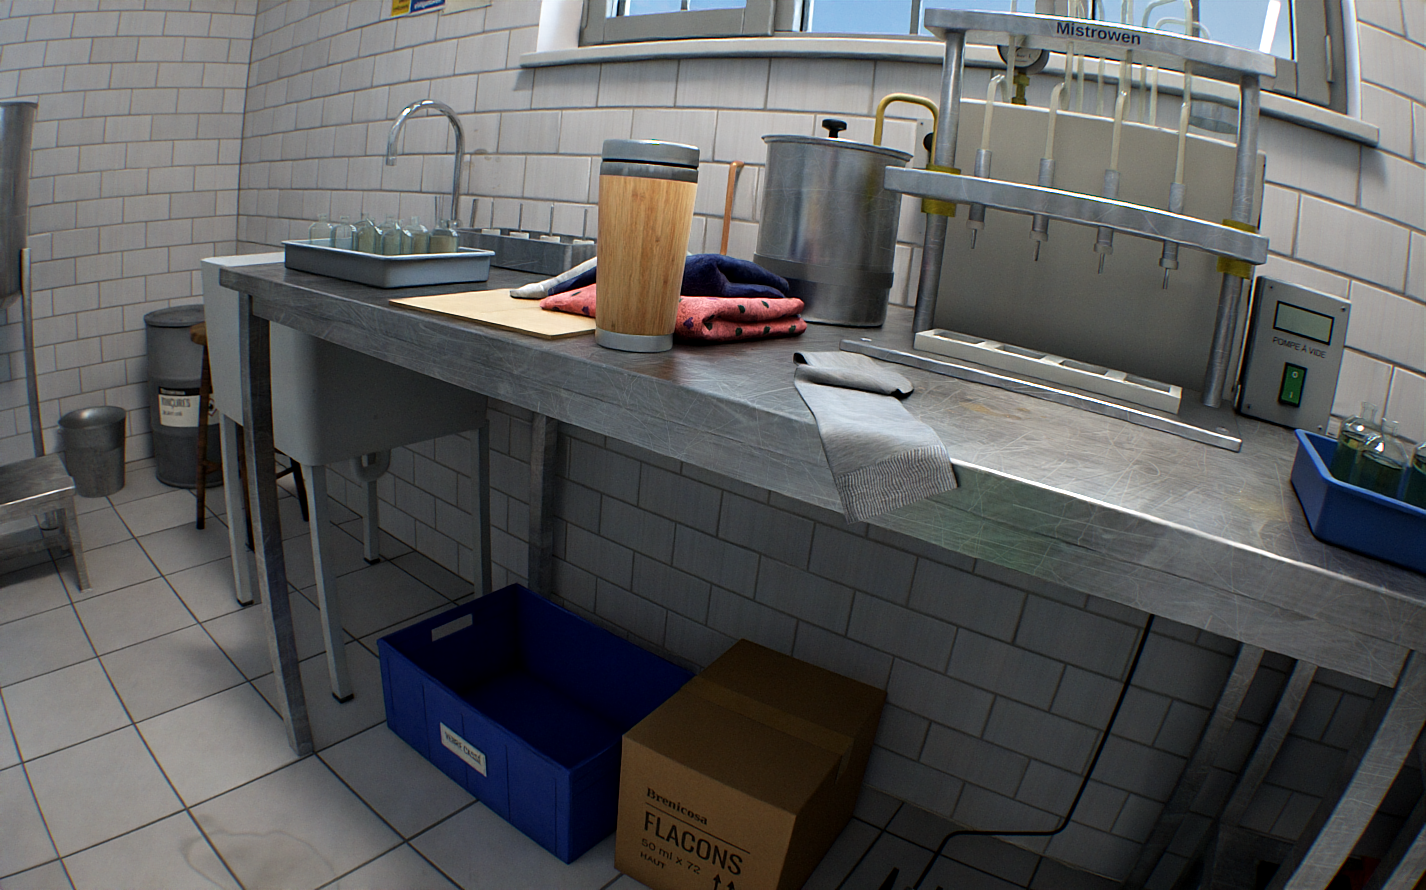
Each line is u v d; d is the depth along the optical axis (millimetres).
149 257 2370
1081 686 1153
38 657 1322
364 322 803
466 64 1730
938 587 1284
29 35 1644
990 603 1232
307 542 2140
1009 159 851
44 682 1252
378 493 2268
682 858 1079
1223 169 700
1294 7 812
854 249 902
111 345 2323
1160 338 786
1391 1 623
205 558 1941
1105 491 428
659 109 1437
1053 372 683
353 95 2039
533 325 717
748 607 1527
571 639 1566
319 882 1021
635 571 1687
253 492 1145
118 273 2278
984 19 730
